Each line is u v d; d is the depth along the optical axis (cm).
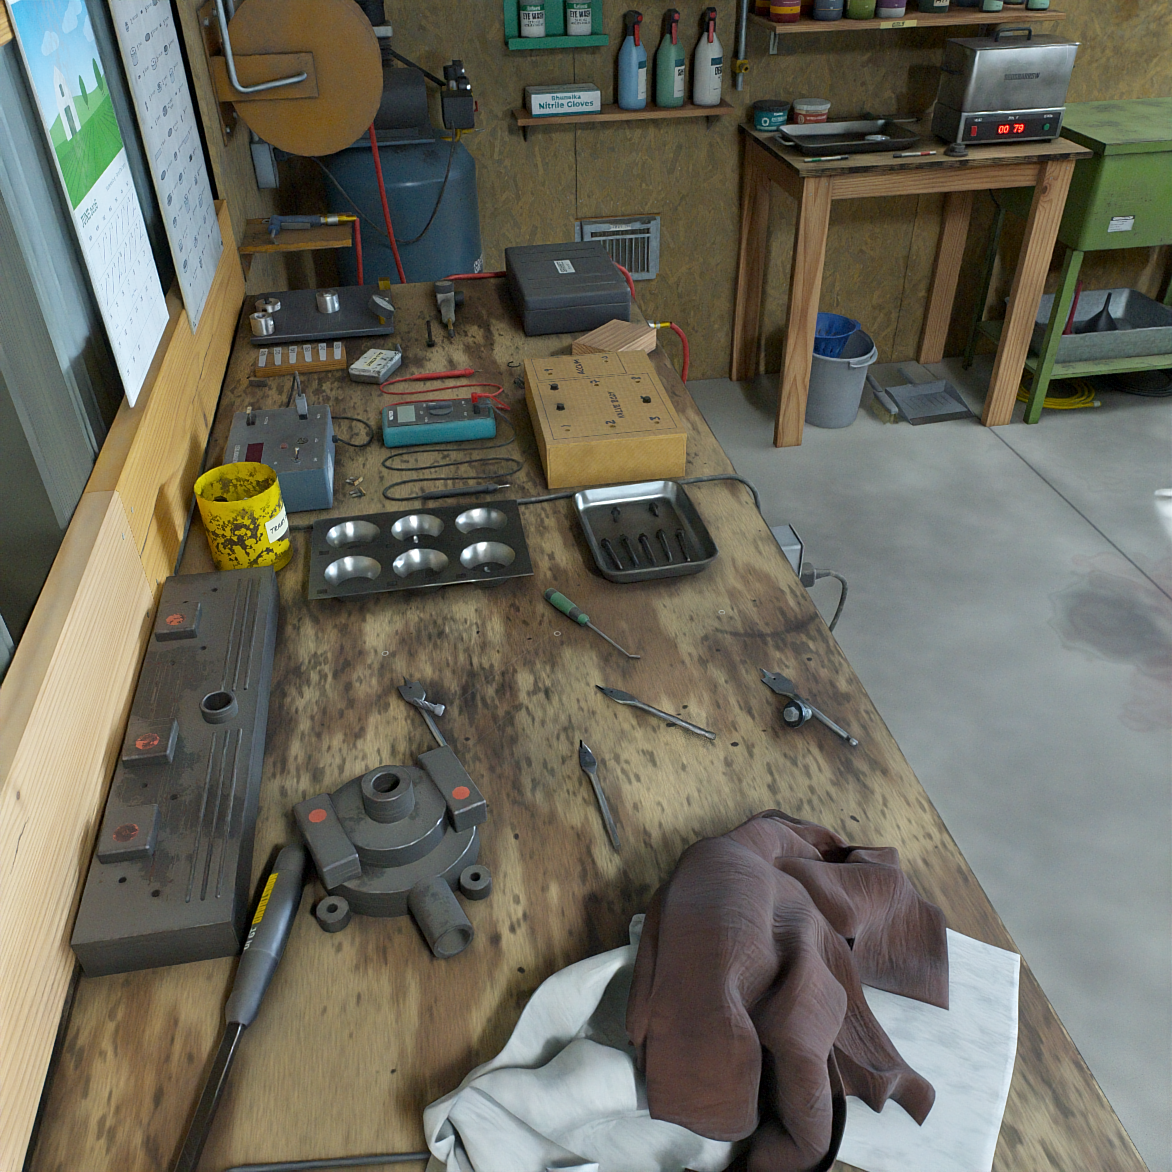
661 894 80.3
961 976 84.4
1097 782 224.6
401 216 279.3
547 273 198.9
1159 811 217.7
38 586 109.5
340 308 200.9
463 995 83.8
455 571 126.8
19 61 139.6
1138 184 312.4
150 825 90.9
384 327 192.8
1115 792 222.2
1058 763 229.3
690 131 338.5
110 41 184.3
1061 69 298.8
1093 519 309.3
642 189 346.7
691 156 343.2
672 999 73.4
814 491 324.9
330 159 283.3
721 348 385.7
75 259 150.3
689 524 138.5
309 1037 81.1
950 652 260.7
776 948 77.5
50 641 91.0
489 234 346.7
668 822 98.0
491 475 150.9
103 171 117.8
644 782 102.2
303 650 119.7
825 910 84.4
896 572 289.0
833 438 352.9
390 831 90.0
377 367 177.0
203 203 176.5
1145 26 343.8
